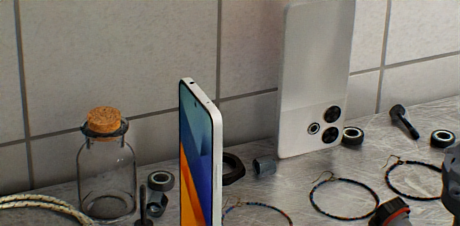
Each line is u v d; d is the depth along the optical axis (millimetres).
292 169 970
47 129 940
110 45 926
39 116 929
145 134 992
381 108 1115
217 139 724
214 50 980
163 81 971
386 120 1058
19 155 940
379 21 1053
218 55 986
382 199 929
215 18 962
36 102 921
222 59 989
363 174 966
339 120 994
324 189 941
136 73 953
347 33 943
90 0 895
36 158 950
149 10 926
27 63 897
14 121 920
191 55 971
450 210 826
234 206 910
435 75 1127
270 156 957
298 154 992
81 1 891
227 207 912
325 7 916
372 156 995
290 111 959
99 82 940
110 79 944
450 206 825
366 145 1013
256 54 1004
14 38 880
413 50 1094
